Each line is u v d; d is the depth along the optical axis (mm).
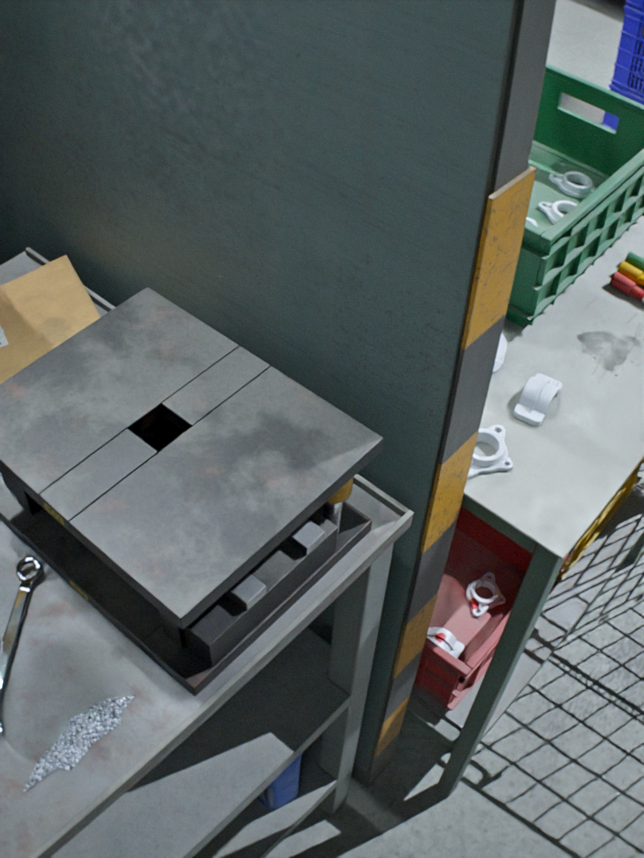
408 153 679
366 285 800
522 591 1036
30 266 1152
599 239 1229
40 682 766
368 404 898
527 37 566
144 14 788
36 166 1093
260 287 912
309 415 804
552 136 1458
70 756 719
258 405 810
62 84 948
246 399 814
